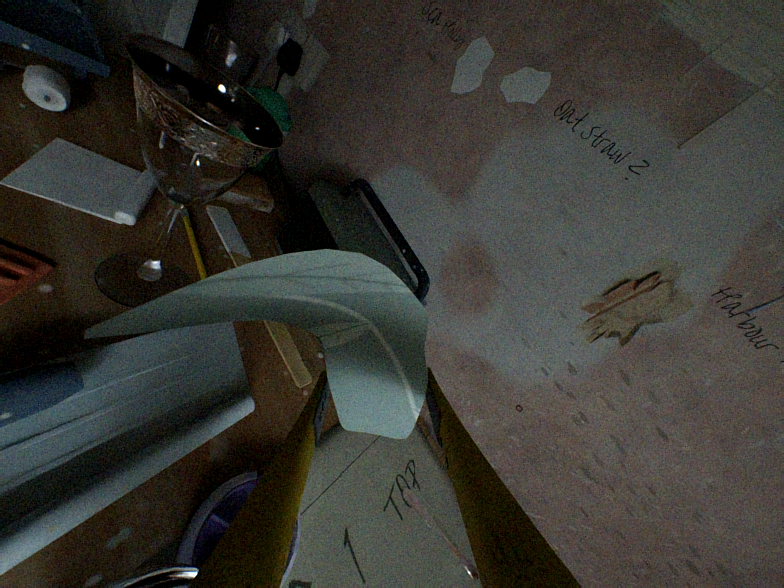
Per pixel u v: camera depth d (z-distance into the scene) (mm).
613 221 302
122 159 330
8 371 172
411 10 413
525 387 365
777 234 238
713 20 248
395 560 276
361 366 127
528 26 331
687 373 277
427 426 452
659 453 294
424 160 421
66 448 170
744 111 243
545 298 344
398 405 141
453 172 397
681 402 281
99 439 182
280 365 317
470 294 397
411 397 136
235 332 302
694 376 275
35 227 229
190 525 181
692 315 272
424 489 356
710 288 264
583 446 333
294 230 392
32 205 236
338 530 256
